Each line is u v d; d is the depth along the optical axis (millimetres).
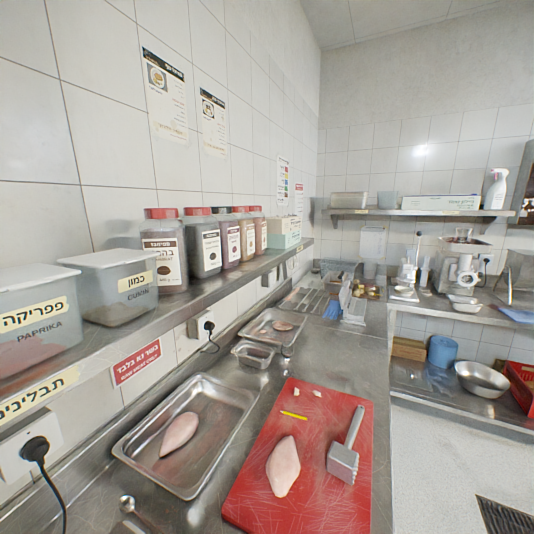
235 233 757
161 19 663
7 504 468
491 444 1585
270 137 1338
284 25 1358
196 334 862
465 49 1675
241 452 653
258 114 1193
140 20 610
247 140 1125
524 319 1372
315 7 1569
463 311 1472
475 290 1833
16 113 426
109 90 561
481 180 1801
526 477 1395
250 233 844
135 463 565
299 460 618
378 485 575
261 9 1122
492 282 1893
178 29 717
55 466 536
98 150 552
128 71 596
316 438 675
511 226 1792
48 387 288
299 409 770
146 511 529
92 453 579
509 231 1803
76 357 322
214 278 655
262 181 1303
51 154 476
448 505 1269
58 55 470
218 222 728
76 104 505
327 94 2085
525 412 1568
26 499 470
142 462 628
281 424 718
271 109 1315
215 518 517
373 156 2052
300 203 1937
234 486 562
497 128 1701
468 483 1369
